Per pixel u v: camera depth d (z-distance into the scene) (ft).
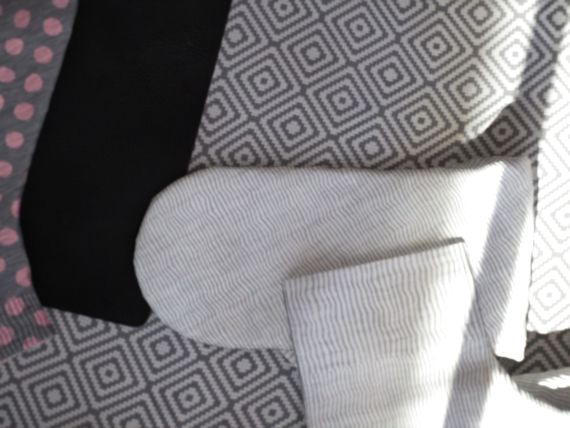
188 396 2.335
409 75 2.444
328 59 2.451
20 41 2.416
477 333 2.309
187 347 2.352
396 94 2.437
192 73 2.433
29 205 2.388
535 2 2.465
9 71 2.410
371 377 2.319
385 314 2.333
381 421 2.304
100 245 2.373
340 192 2.393
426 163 2.412
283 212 2.387
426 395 2.302
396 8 2.468
